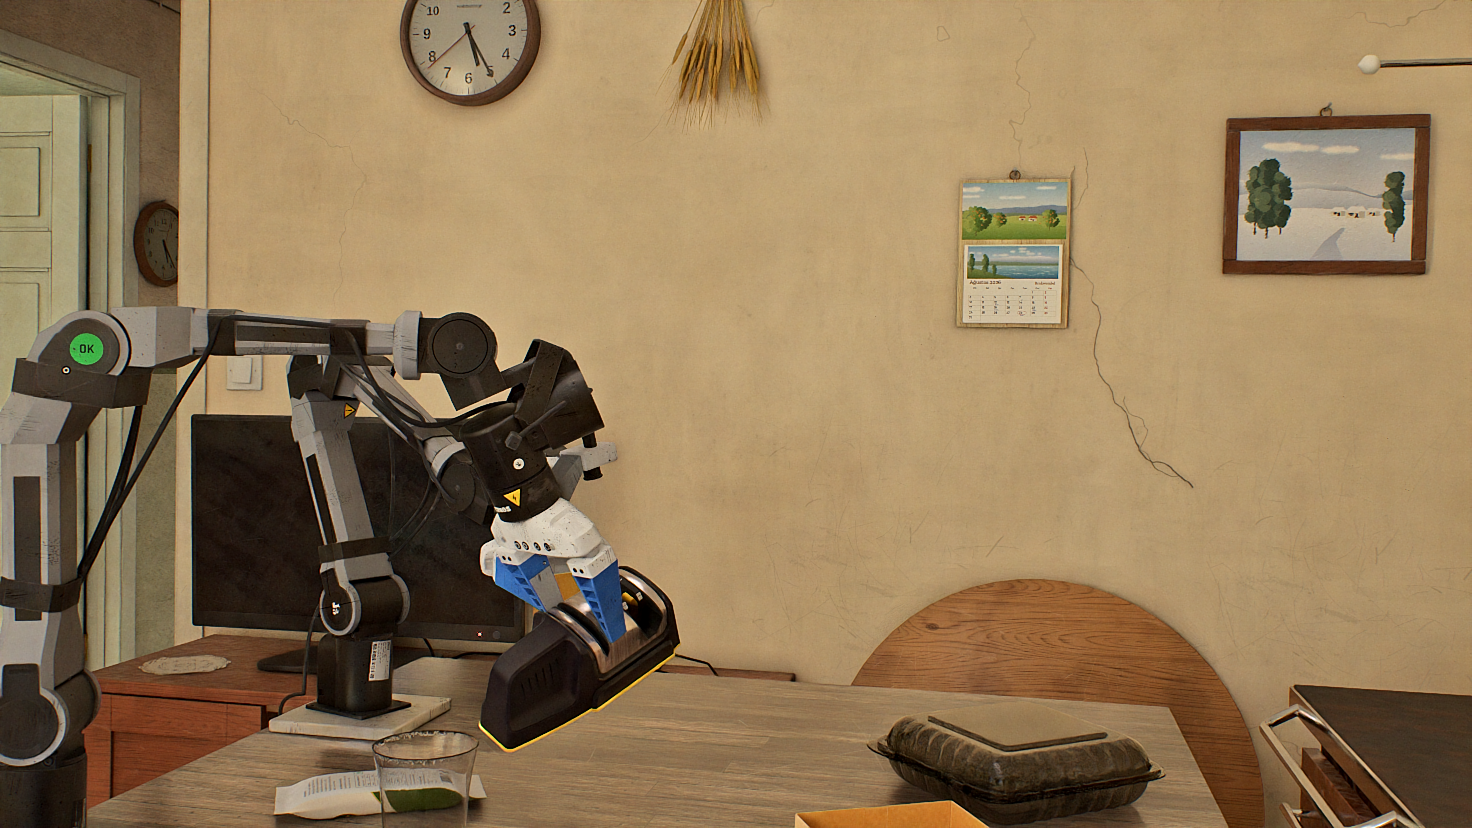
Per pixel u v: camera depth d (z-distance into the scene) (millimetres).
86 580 4446
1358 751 1352
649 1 2648
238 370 2844
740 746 1430
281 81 2825
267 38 2830
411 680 1710
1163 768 1379
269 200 2836
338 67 2796
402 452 2525
